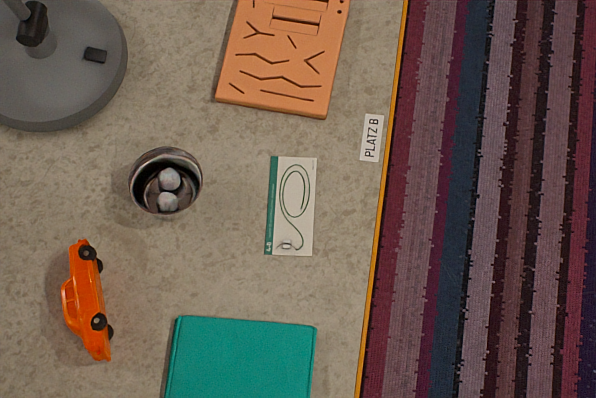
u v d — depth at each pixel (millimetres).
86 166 1197
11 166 1198
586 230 1957
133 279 1151
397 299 1918
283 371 1103
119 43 1227
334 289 1144
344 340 1125
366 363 1879
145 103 1223
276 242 1162
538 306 1910
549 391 1858
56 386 1113
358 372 1113
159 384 1112
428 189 1990
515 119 2036
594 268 1932
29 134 1212
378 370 1875
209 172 1193
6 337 1131
